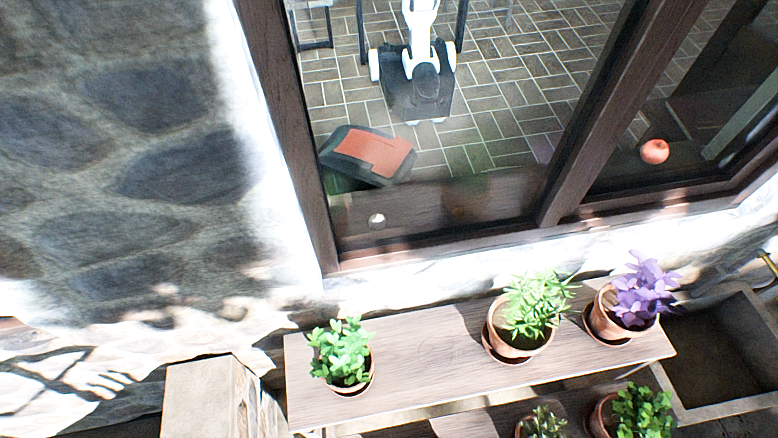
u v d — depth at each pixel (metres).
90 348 1.074
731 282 1.581
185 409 1.153
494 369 1.097
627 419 1.057
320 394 1.069
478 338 1.144
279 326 1.179
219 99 0.528
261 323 1.123
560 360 1.108
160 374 1.299
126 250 0.735
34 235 0.672
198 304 0.978
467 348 1.129
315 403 1.057
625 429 1.064
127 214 0.668
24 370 1.108
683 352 1.636
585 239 1.122
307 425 1.029
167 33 0.441
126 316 0.930
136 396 1.480
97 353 1.096
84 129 0.518
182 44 0.460
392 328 1.164
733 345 1.637
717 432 1.621
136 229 0.690
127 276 0.801
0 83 0.458
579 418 1.285
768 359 1.503
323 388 1.077
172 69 0.479
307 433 1.113
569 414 1.292
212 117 0.545
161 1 0.406
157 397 1.495
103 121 0.521
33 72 0.456
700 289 1.498
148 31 0.430
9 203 0.598
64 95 0.483
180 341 1.136
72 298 0.857
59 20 0.412
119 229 0.683
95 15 0.404
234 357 1.254
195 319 1.040
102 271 0.789
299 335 1.157
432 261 1.092
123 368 1.197
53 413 1.411
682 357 1.625
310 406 1.053
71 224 0.659
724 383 1.569
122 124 0.528
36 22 0.416
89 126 0.518
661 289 0.934
